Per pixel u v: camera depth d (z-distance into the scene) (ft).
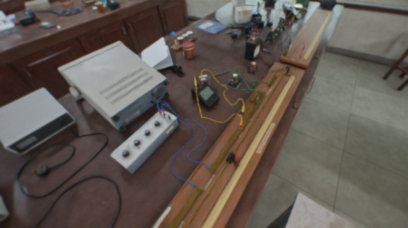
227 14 6.335
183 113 3.056
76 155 2.562
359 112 6.650
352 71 8.443
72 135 2.820
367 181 4.904
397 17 7.494
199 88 3.078
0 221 1.996
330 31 5.049
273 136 2.653
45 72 6.065
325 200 4.614
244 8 5.497
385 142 5.725
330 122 6.380
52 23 6.242
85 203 2.101
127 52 3.158
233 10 6.608
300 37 4.638
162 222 1.843
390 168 5.131
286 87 3.241
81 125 2.959
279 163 5.380
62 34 6.089
